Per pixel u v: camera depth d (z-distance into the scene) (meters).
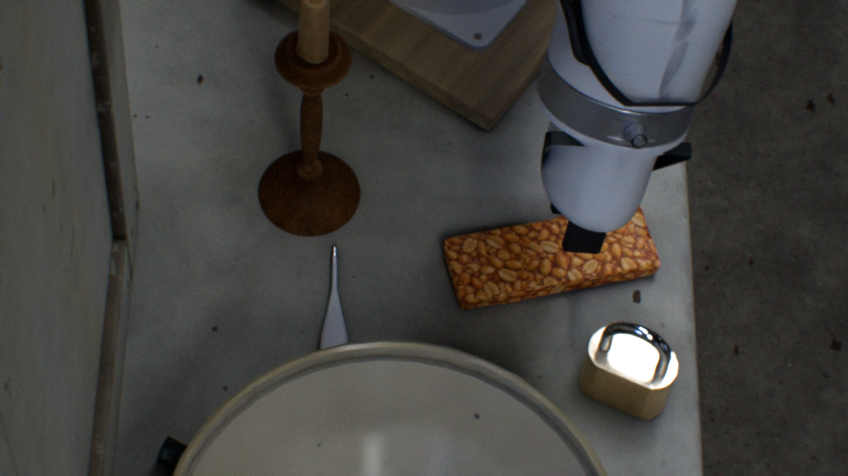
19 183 0.764
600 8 0.944
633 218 1.194
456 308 1.172
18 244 0.768
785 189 2.242
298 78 1.081
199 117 1.229
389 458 1.092
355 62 1.256
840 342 2.147
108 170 1.052
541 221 1.189
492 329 1.167
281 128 1.228
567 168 1.006
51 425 0.884
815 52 2.341
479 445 1.083
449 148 1.228
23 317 0.789
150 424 1.123
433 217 1.202
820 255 2.201
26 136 0.776
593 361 1.115
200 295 1.166
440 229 1.199
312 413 1.074
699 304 2.160
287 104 1.237
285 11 1.273
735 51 2.335
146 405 1.129
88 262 0.997
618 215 1.009
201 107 1.232
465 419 1.080
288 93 1.241
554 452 1.055
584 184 1.001
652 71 0.955
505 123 1.240
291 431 1.073
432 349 1.061
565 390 1.149
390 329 1.163
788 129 2.283
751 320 2.154
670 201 1.218
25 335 0.797
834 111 2.300
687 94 0.975
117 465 1.109
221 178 1.207
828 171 2.258
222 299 1.166
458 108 1.235
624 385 1.117
